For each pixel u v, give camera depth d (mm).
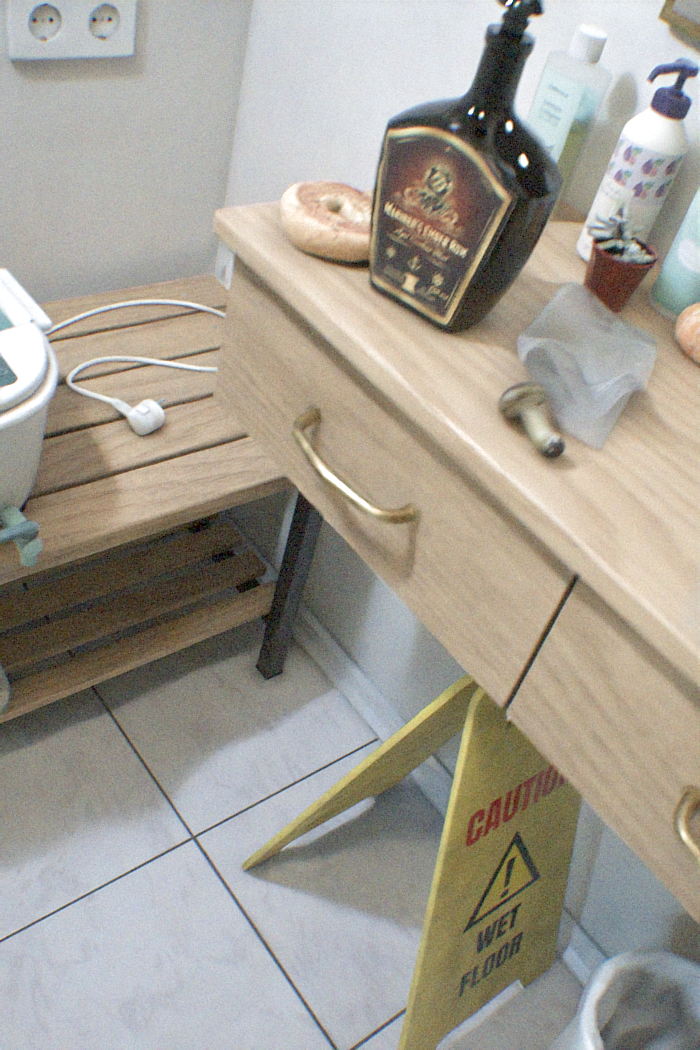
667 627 584
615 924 1263
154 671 1512
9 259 1288
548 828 1109
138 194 1341
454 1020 1181
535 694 720
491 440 672
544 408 714
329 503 848
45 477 1095
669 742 635
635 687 643
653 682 629
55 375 956
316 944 1272
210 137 1351
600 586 614
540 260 878
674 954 1076
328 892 1325
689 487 685
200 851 1325
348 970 1257
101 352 1275
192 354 1323
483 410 695
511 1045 1237
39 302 1359
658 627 589
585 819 1246
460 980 1139
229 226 805
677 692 617
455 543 737
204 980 1209
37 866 1262
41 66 1148
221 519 1717
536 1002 1282
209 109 1321
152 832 1329
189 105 1299
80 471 1114
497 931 1145
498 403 677
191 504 1117
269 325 836
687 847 604
